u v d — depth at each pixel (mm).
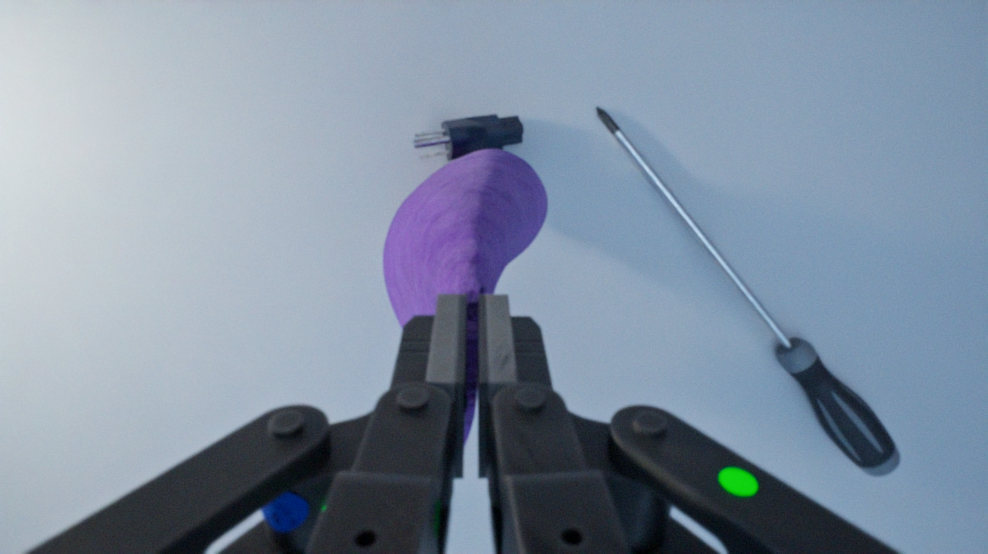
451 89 347
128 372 348
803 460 404
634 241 371
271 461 80
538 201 289
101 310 342
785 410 397
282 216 346
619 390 383
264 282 350
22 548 355
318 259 352
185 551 69
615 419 90
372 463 80
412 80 344
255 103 337
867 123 377
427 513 68
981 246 398
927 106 380
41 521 354
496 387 100
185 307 347
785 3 362
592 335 376
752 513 74
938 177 388
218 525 72
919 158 384
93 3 321
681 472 80
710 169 370
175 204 339
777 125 371
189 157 336
